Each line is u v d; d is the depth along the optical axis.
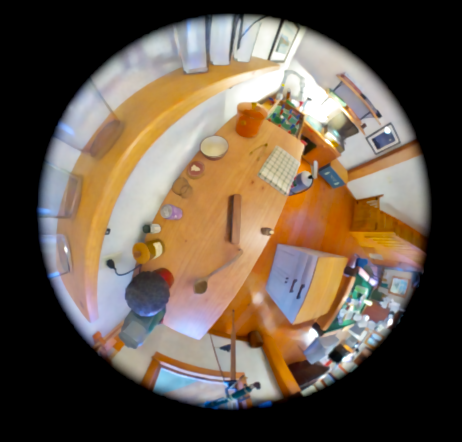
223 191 0.533
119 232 0.265
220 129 0.578
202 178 0.527
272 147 0.607
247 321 1.273
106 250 0.210
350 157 1.206
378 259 1.397
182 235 0.483
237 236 0.460
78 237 0.050
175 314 0.413
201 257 0.483
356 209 1.758
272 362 0.610
